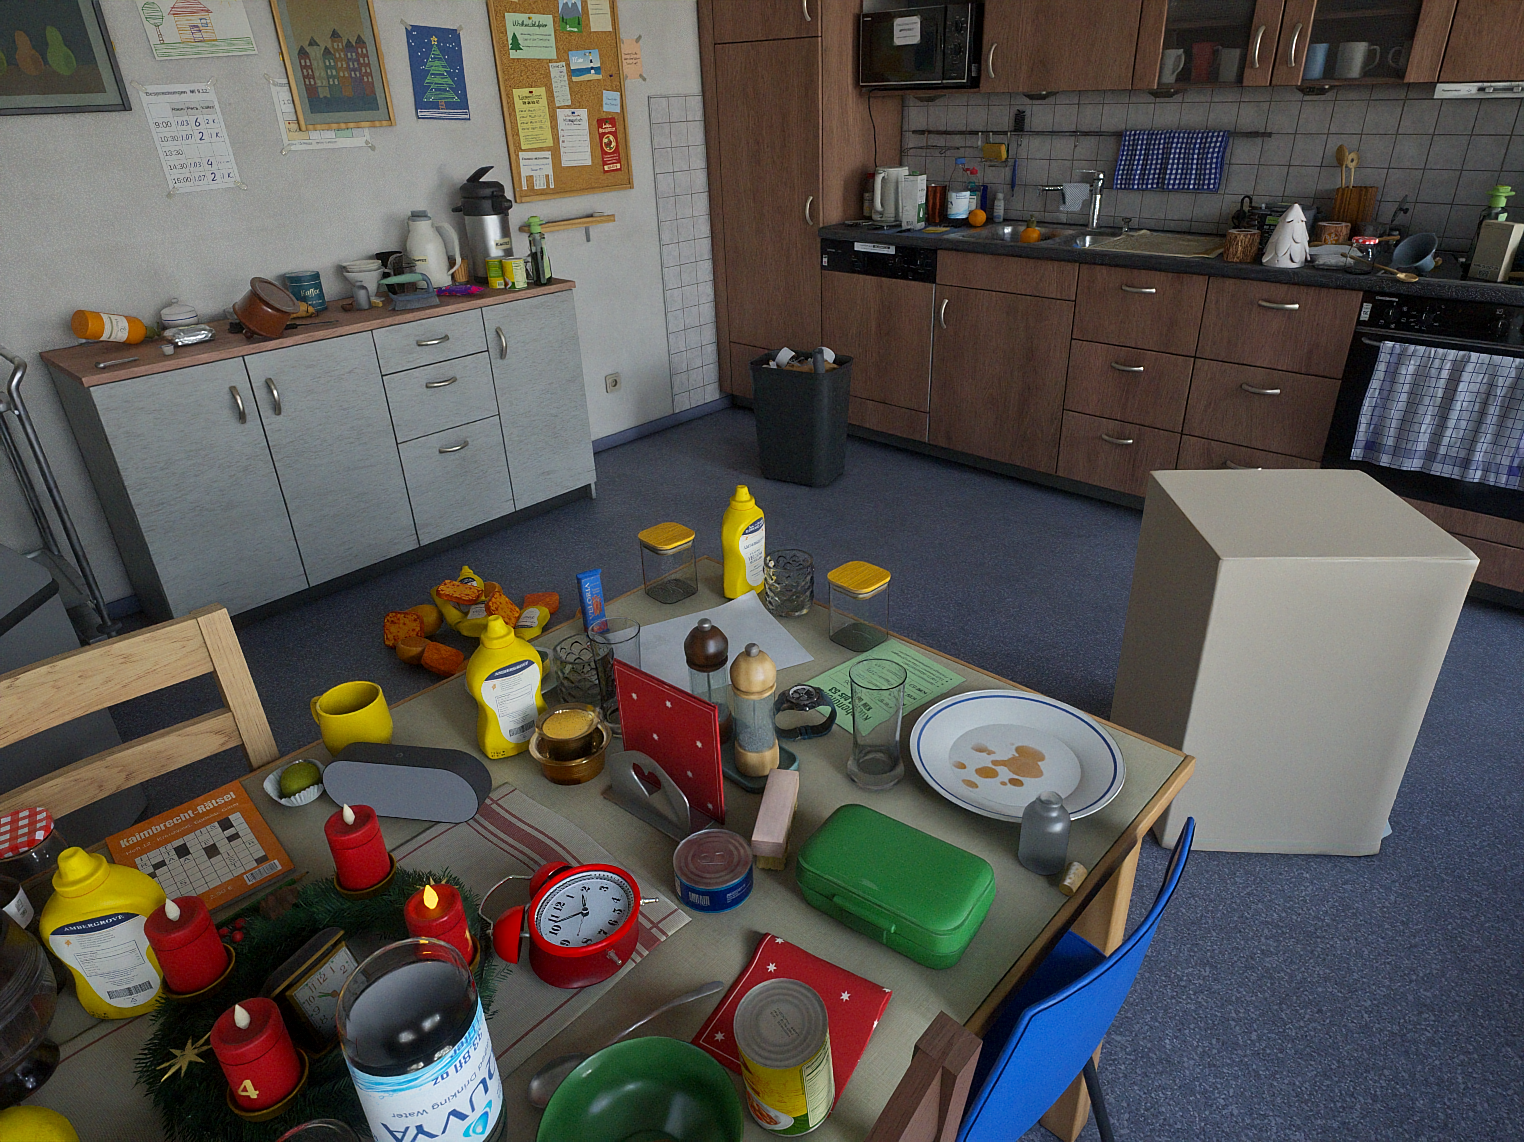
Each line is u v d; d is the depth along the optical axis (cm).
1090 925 128.9
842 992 88.2
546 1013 88.5
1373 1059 160.2
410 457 323.6
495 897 101.5
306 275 309.5
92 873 82.8
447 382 322.2
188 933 81.2
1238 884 195.4
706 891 97.2
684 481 404.4
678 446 443.9
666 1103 78.8
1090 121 369.1
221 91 292.1
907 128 424.4
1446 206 303.0
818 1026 74.9
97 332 268.3
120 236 284.0
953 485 390.6
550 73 368.5
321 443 300.0
